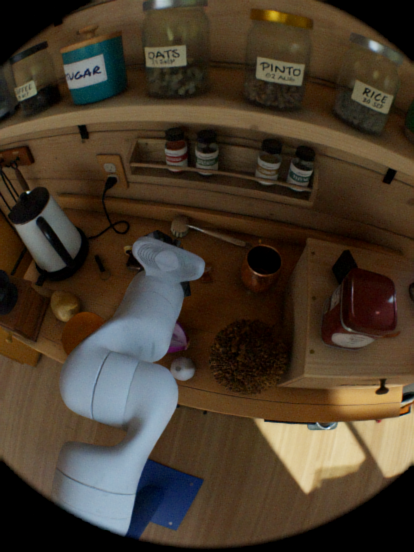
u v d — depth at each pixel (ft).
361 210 1.820
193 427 3.857
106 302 1.967
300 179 1.539
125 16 0.885
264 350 1.421
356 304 0.944
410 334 1.160
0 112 0.946
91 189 2.319
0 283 1.574
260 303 1.973
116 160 1.920
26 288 1.636
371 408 1.458
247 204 2.108
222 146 1.635
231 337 1.463
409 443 3.129
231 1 0.773
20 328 1.570
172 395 0.618
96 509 0.324
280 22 0.501
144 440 0.500
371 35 0.695
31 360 4.111
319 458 3.380
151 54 0.691
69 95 1.047
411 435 3.232
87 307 1.938
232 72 1.101
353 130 0.784
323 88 1.060
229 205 2.165
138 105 0.846
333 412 1.486
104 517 0.318
